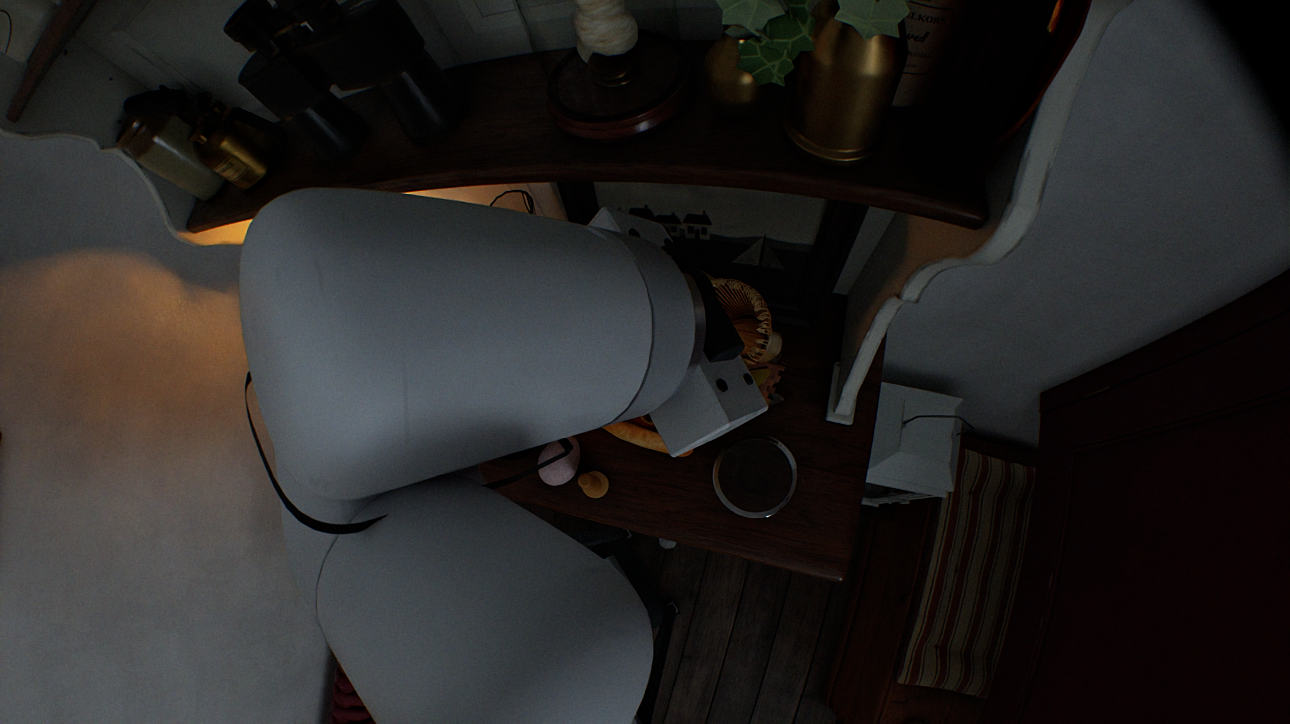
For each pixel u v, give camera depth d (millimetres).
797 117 209
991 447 897
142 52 261
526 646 76
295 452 79
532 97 291
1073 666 440
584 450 638
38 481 467
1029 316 460
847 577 1378
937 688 861
